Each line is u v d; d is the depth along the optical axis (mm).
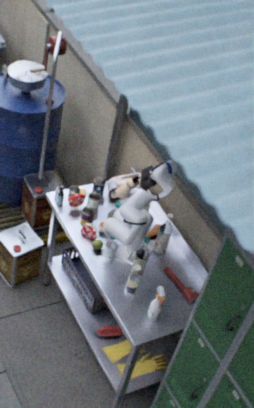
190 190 3557
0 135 4368
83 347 4062
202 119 1638
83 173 4864
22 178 4596
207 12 2087
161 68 1791
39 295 4310
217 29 1986
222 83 1784
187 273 3557
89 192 3909
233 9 2126
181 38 1926
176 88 1731
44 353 3968
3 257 4224
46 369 3882
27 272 4292
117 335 3839
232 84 1788
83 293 3980
